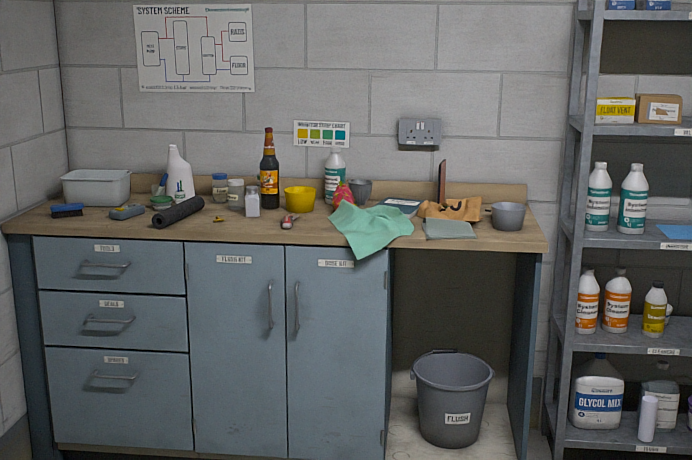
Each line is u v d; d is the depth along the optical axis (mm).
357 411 2464
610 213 2709
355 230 2350
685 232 2517
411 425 2756
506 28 2577
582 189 2396
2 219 2425
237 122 2752
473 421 2586
